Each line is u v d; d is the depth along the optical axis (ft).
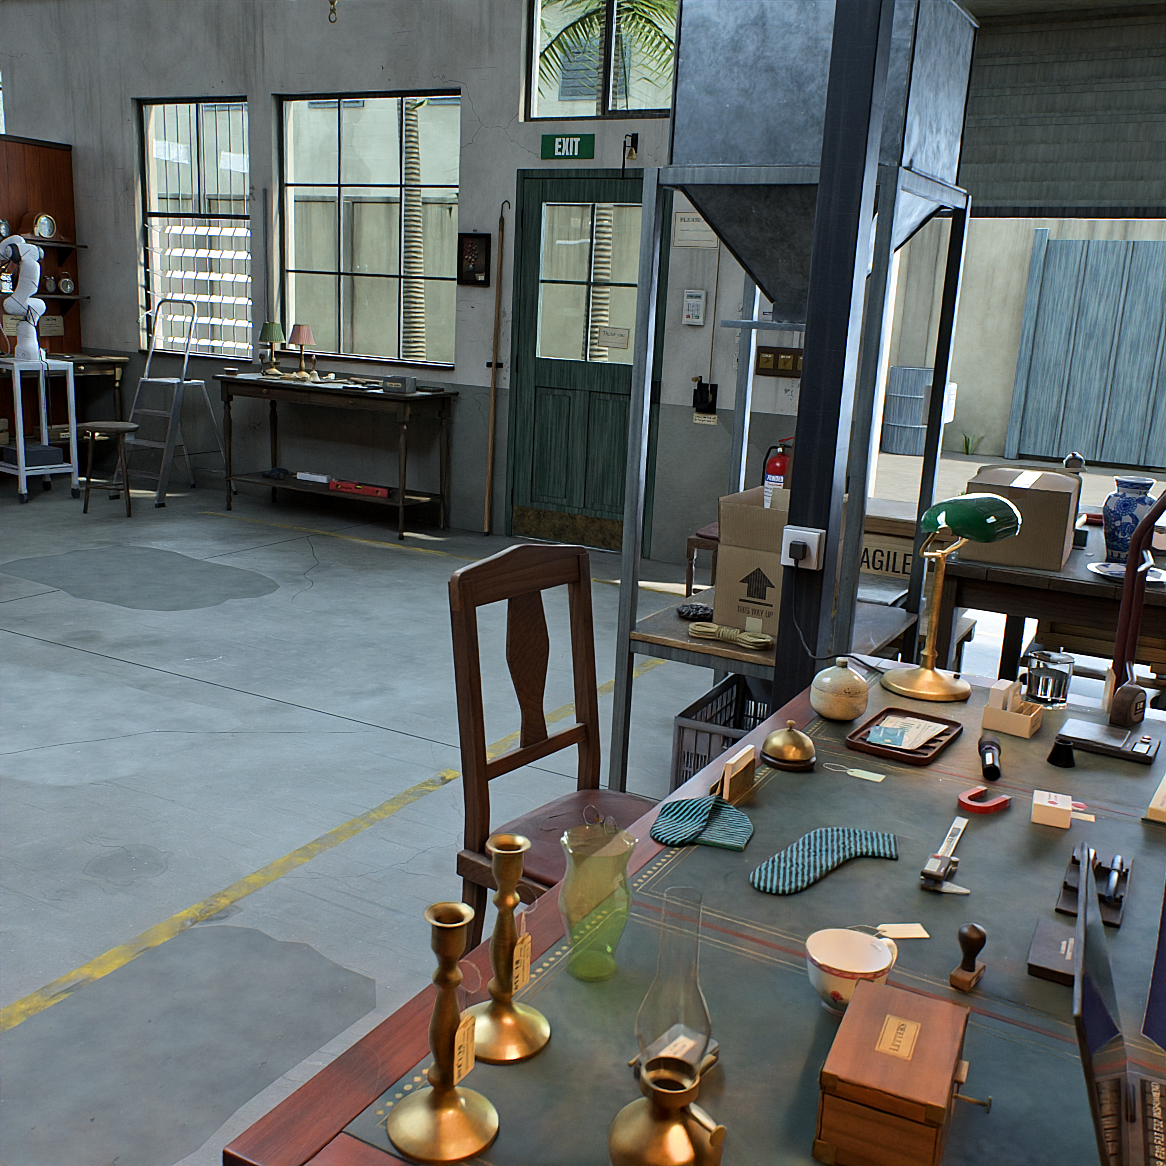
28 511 24.653
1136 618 10.052
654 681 15.779
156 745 12.843
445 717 14.084
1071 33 18.052
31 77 28.788
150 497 26.844
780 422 21.371
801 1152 3.460
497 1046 3.797
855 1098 3.344
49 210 28.321
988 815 5.820
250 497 27.462
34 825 10.903
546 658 8.079
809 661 9.458
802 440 9.175
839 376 8.954
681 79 10.386
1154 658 15.408
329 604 18.744
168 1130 7.137
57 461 26.053
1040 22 18.253
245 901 9.744
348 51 24.394
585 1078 3.729
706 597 12.658
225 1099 7.418
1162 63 17.540
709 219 10.762
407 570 21.222
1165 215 17.763
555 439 23.669
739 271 21.256
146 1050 7.847
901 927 4.722
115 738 12.983
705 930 4.627
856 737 6.724
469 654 7.412
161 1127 7.159
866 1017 3.628
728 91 10.207
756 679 13.064
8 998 8.345
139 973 8.690
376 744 13.160
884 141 9.672
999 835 5.605
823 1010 4.149
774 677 9.626
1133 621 10.066
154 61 26.886
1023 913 4.893
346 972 8.811
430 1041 3.399
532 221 23.056
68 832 10.796
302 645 16.582
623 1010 4.087
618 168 22.023
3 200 27.297
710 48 10.219
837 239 8.789
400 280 25.064
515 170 23.043
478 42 22.953
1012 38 18.433
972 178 18.950
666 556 22.916
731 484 13.144
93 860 10.308
